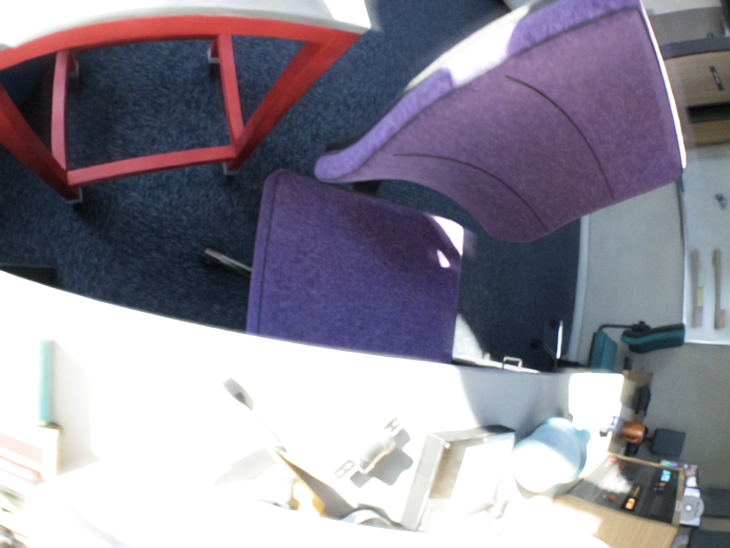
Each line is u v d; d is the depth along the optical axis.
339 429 0.226
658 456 1.467
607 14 0.134
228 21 0.235
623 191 0.387
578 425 0.563
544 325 2.009
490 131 0.321
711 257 1.485
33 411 0.103
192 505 0.085
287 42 0.952
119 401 0.143
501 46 0.193
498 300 1.643
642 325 1.498
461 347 1.461
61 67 0.427
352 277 0.561
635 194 0.380
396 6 1.247
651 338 1.328
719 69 1.229
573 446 0.334
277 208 0.475
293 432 0.205
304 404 0.210
